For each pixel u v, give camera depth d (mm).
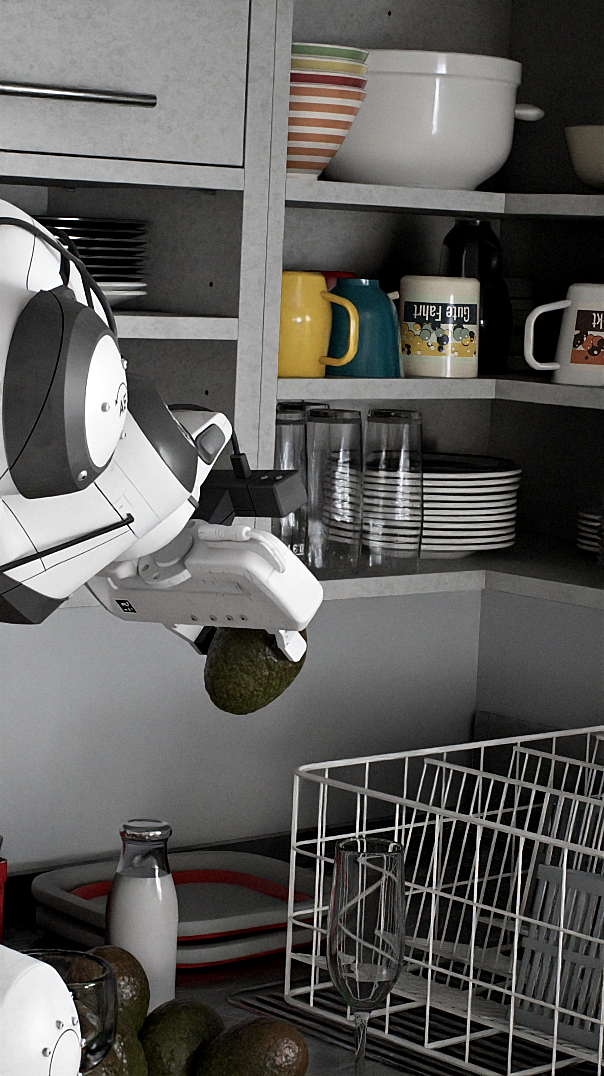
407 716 2906
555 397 2455
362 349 2431
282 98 2299
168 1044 2013
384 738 2887
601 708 2830
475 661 2968
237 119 2269
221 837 2745
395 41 2773
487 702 2961
